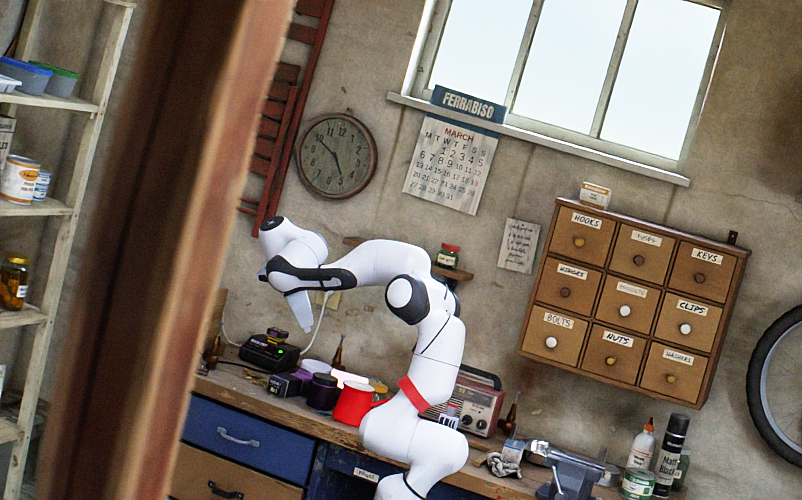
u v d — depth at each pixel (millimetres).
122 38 3789
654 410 3985
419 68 4217
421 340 3089
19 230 4068
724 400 3966
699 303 3809
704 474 3958
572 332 3840
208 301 1218
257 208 4145
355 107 4132
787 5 4020
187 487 3516
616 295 3834
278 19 1216
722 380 3971
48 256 4212
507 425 3927
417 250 3204
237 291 4136
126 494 1139
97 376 1140
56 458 1140
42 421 3968
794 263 3971
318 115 4143
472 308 4057
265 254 3350
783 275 3972
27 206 3543
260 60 1201
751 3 4031
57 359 4188
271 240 3320
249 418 3509
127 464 1136
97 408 1138
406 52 4127
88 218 4204
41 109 4038
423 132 4092
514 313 4044
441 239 4080
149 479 1174
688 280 3816
